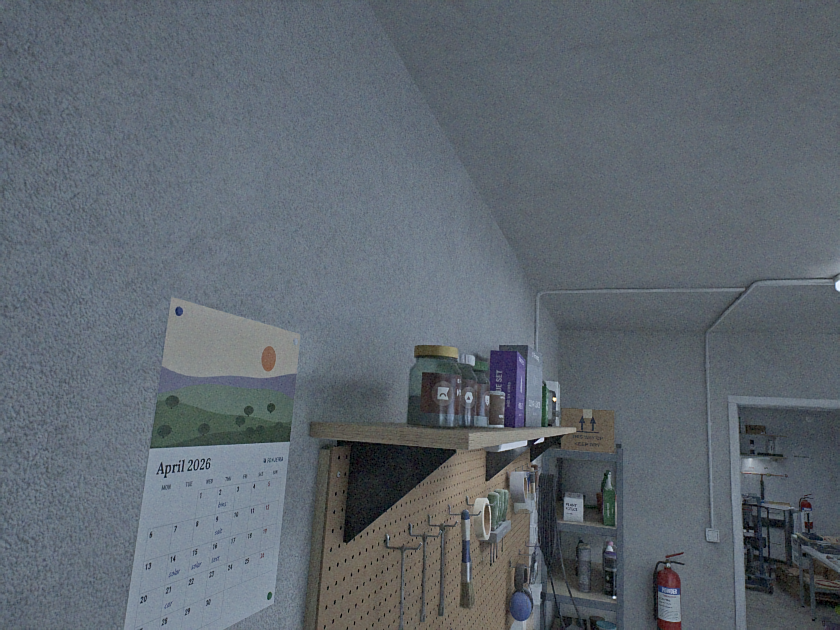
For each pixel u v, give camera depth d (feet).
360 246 3.115
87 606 1.501
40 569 1.378
